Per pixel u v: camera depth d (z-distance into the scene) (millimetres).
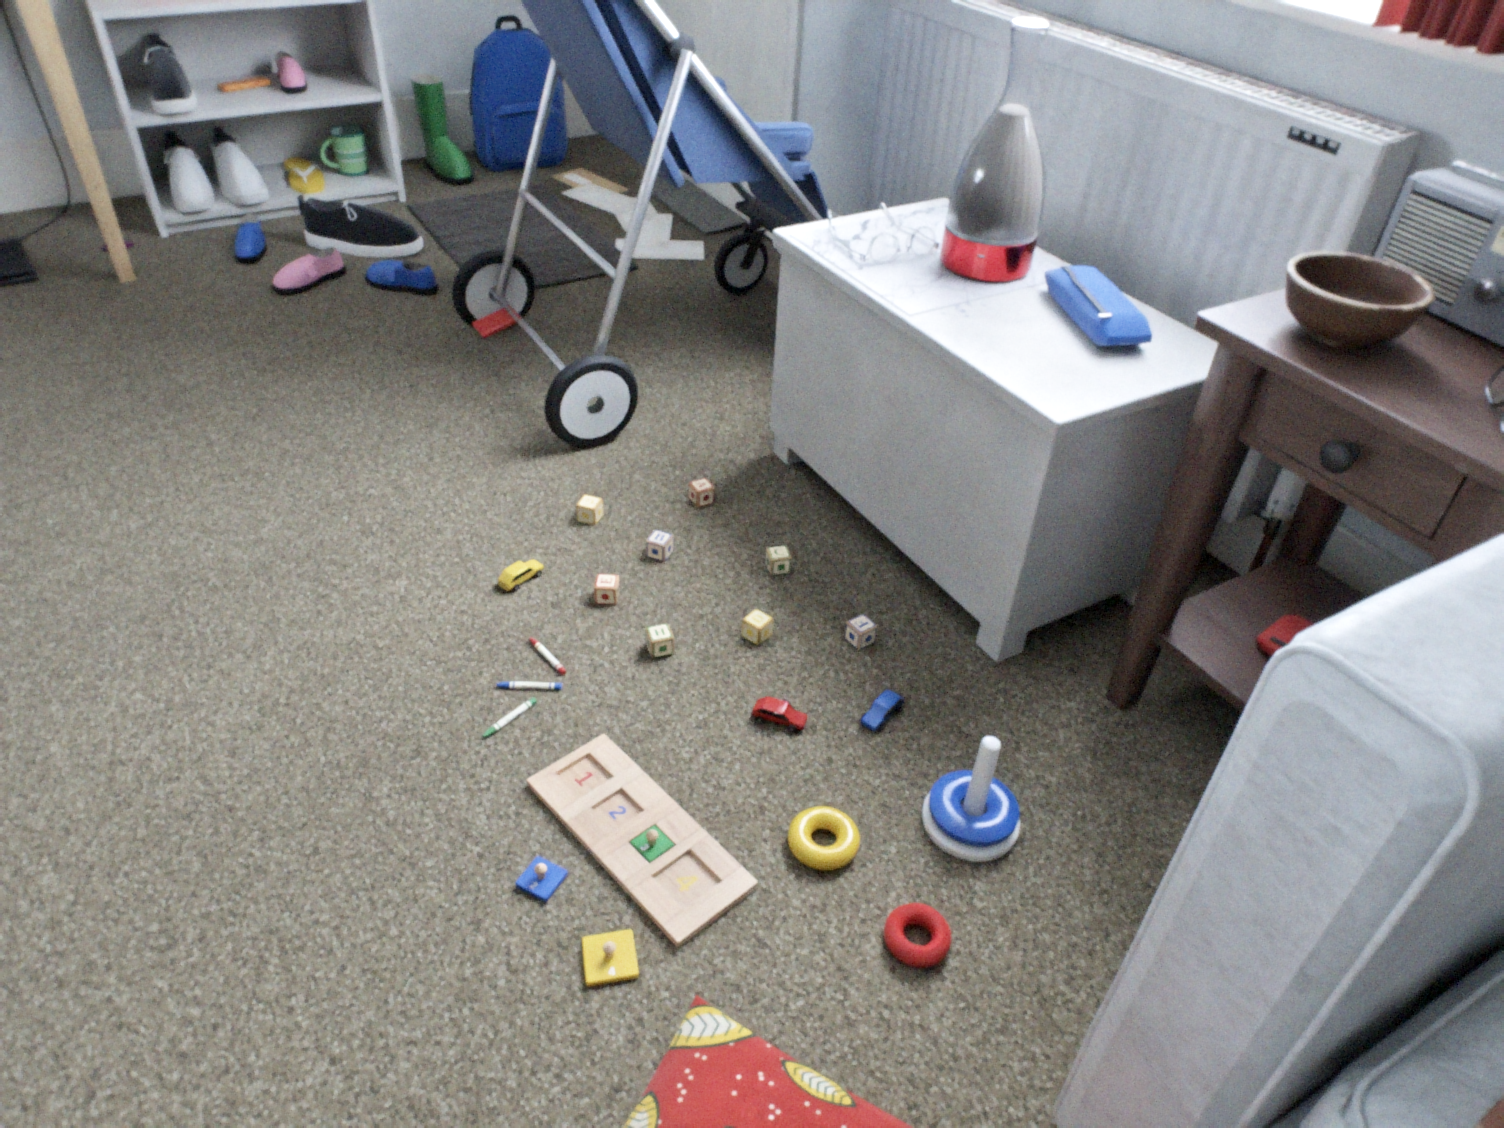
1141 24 1628
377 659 1517
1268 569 1517
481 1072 1071
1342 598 1473
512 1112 1042
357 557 1692
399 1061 1076
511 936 1189
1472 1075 702
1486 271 1107
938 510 1563
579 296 2454
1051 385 1352
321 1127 1024
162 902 1204
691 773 1380
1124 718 1487
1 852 1247
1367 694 581
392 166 2814
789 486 1894
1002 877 1276
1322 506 1463
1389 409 1012
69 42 2576
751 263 2452
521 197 2129
